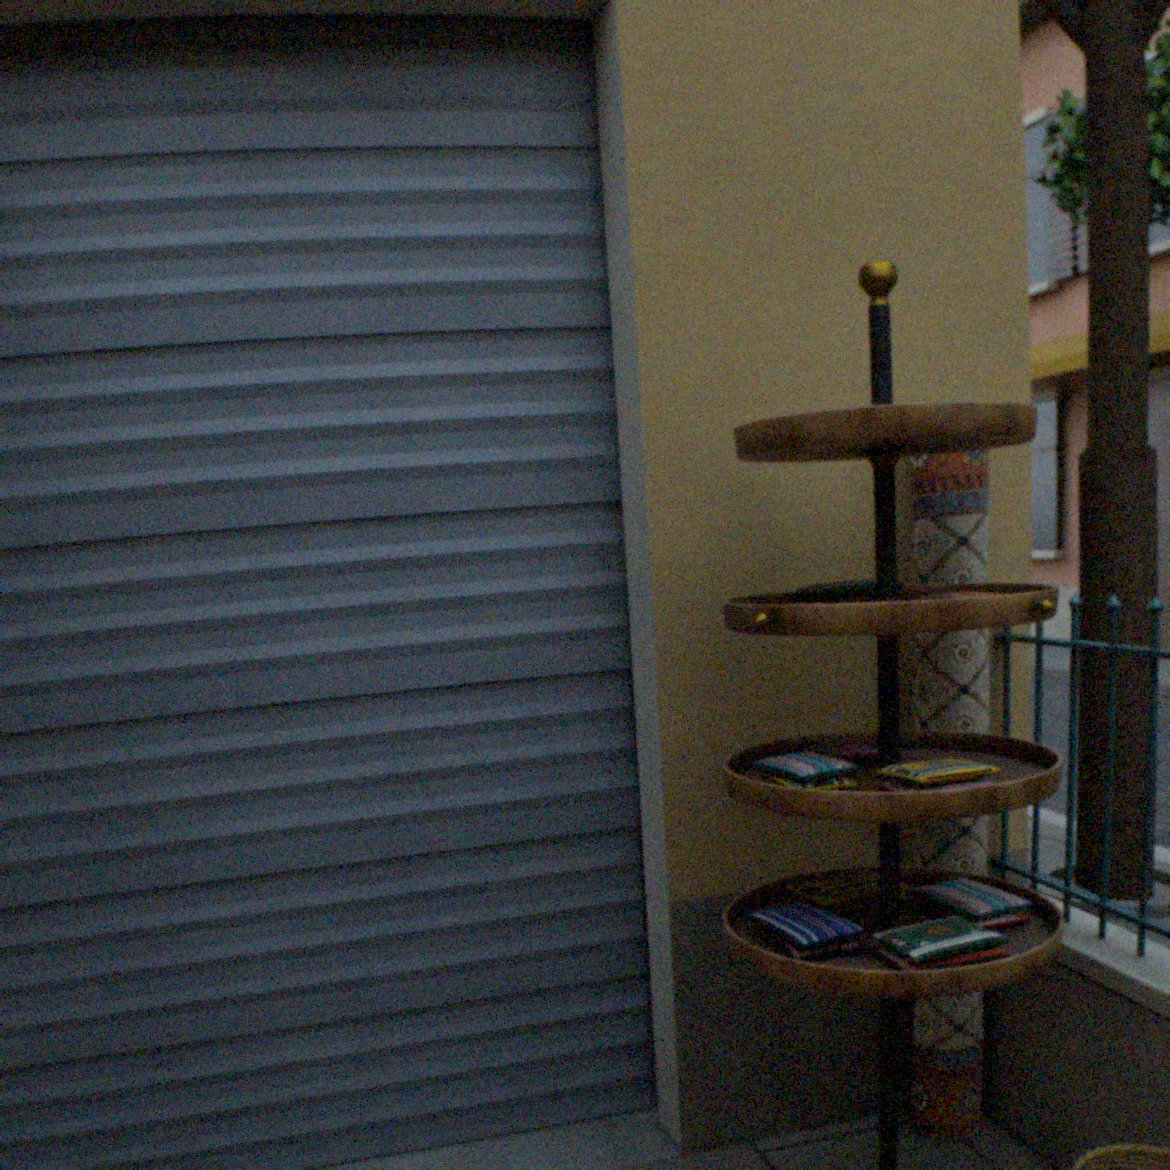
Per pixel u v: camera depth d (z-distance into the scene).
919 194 2.031
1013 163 2.062
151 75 1.817
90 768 2.079
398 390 2.059
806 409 2.068
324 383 2.020
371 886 2.276
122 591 2.021
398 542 2.128
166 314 1.922
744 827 2.218
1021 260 2.109
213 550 2.047
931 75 1.986
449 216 2.004
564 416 2.140
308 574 2.098
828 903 1.940
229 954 2.229
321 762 2.190
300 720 2.163
